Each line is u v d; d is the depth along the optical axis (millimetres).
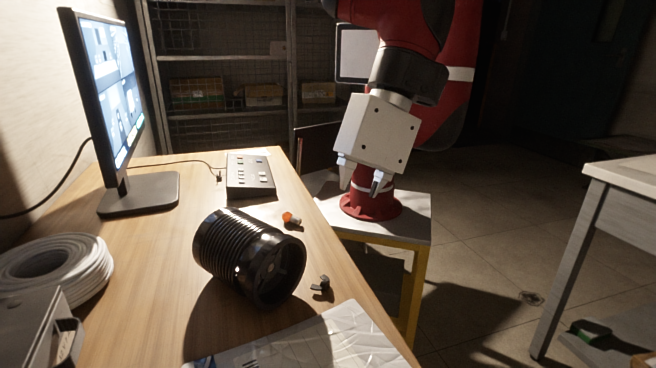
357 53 898
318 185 1556
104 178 546
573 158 3117
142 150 1655
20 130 664
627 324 1129
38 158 717
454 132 781
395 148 475
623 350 1033
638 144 2495
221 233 463
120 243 604
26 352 289
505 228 2062
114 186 556
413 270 1290
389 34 447
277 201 772
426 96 440
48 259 503
